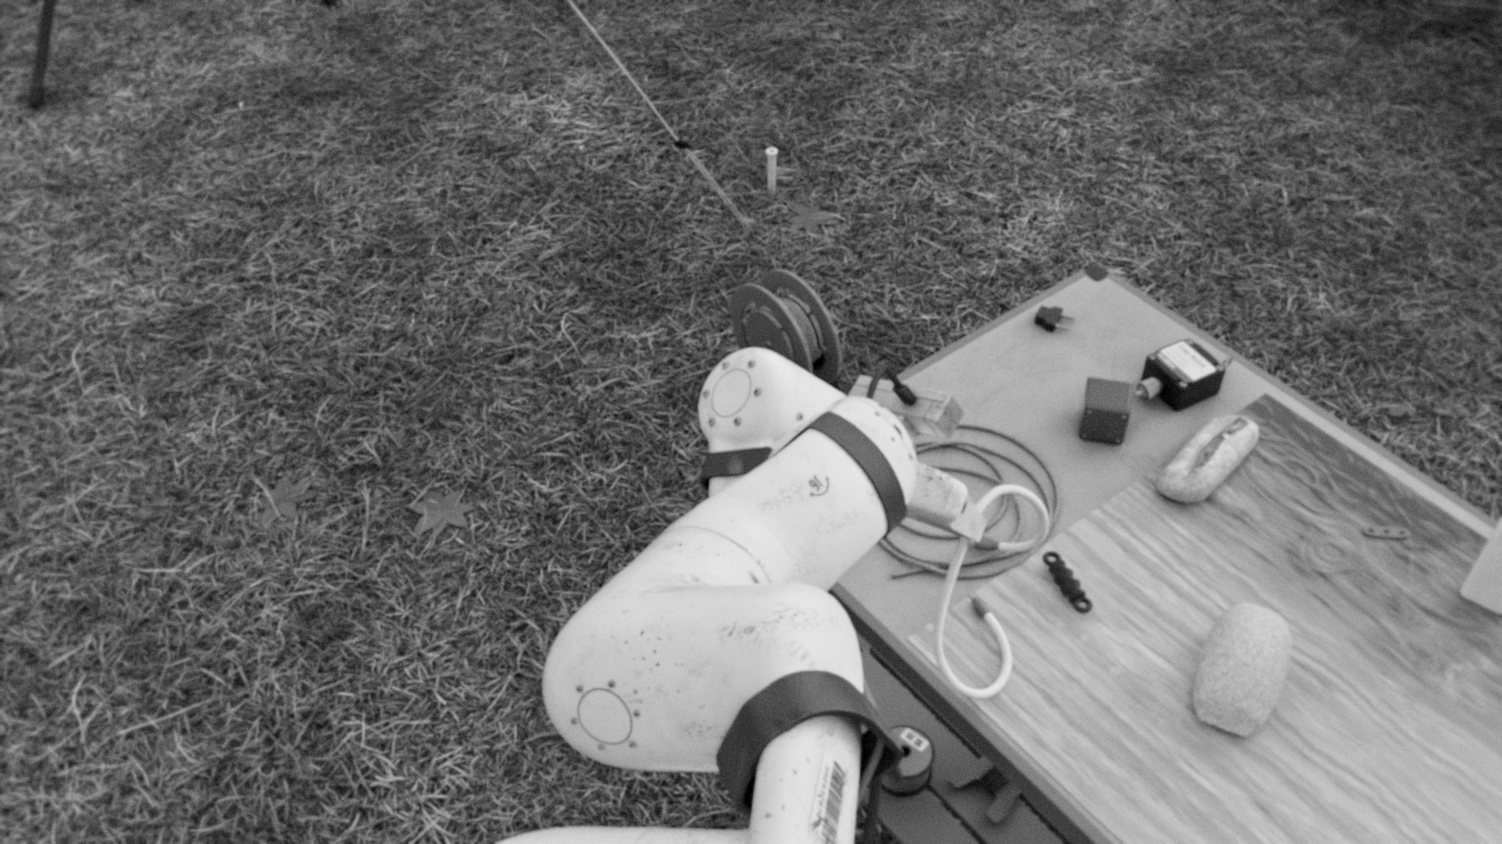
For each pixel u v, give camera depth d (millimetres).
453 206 2847
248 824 1876
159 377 2518
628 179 2935
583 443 2381
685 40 3344
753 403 887
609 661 607
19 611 2138
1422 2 3398
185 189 2937
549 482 2309
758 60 3272
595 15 3421
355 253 2769
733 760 581
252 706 2009
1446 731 1123
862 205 2849
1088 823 1071
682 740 599
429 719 1991
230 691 2027
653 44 3316
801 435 783
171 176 2926
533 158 2979
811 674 577
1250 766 1104
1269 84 3139
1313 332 2539
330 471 2338
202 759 1940
